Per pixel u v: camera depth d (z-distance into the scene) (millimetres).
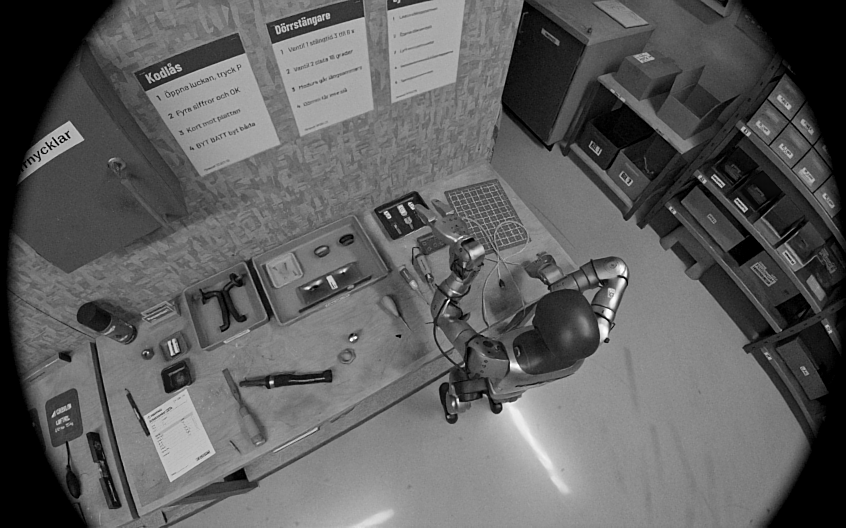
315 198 1113
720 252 1969
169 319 1077
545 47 2144
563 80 2154
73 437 907
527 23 2165
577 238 2337
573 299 693
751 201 1774
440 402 1858
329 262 1196
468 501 1659
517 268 1216
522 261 1228
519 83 2506
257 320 1098
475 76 1041
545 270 971
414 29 815
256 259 1158
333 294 1128
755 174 1877
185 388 1000
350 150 1030
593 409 1866
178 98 661
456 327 904
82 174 556
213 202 918
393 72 887
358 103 911
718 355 2015
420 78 946
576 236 2344
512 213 1313
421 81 956
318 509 1617
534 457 1755
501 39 970
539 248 1254
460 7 823
